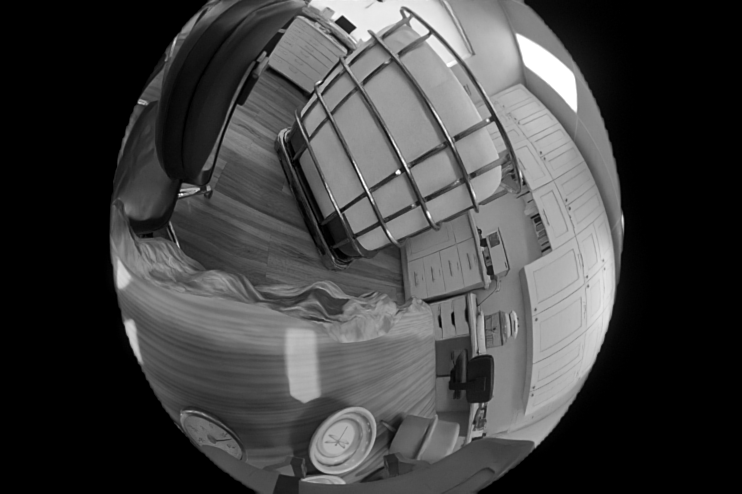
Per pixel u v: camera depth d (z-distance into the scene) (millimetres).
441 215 702
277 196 971
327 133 810
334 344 162
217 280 102
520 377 832
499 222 1660
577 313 412
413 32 441
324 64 1177
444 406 1319
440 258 1545
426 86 513
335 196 912
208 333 72
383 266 1633
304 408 103
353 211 884
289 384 107
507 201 1621
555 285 744
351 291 1221
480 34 863
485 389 632
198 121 106
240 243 708
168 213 201
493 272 1171
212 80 77
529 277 994
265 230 849
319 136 840
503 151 1454
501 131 410
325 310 188
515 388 806
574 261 601
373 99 638
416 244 1781
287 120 1196
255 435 52
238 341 91
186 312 62
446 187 603
